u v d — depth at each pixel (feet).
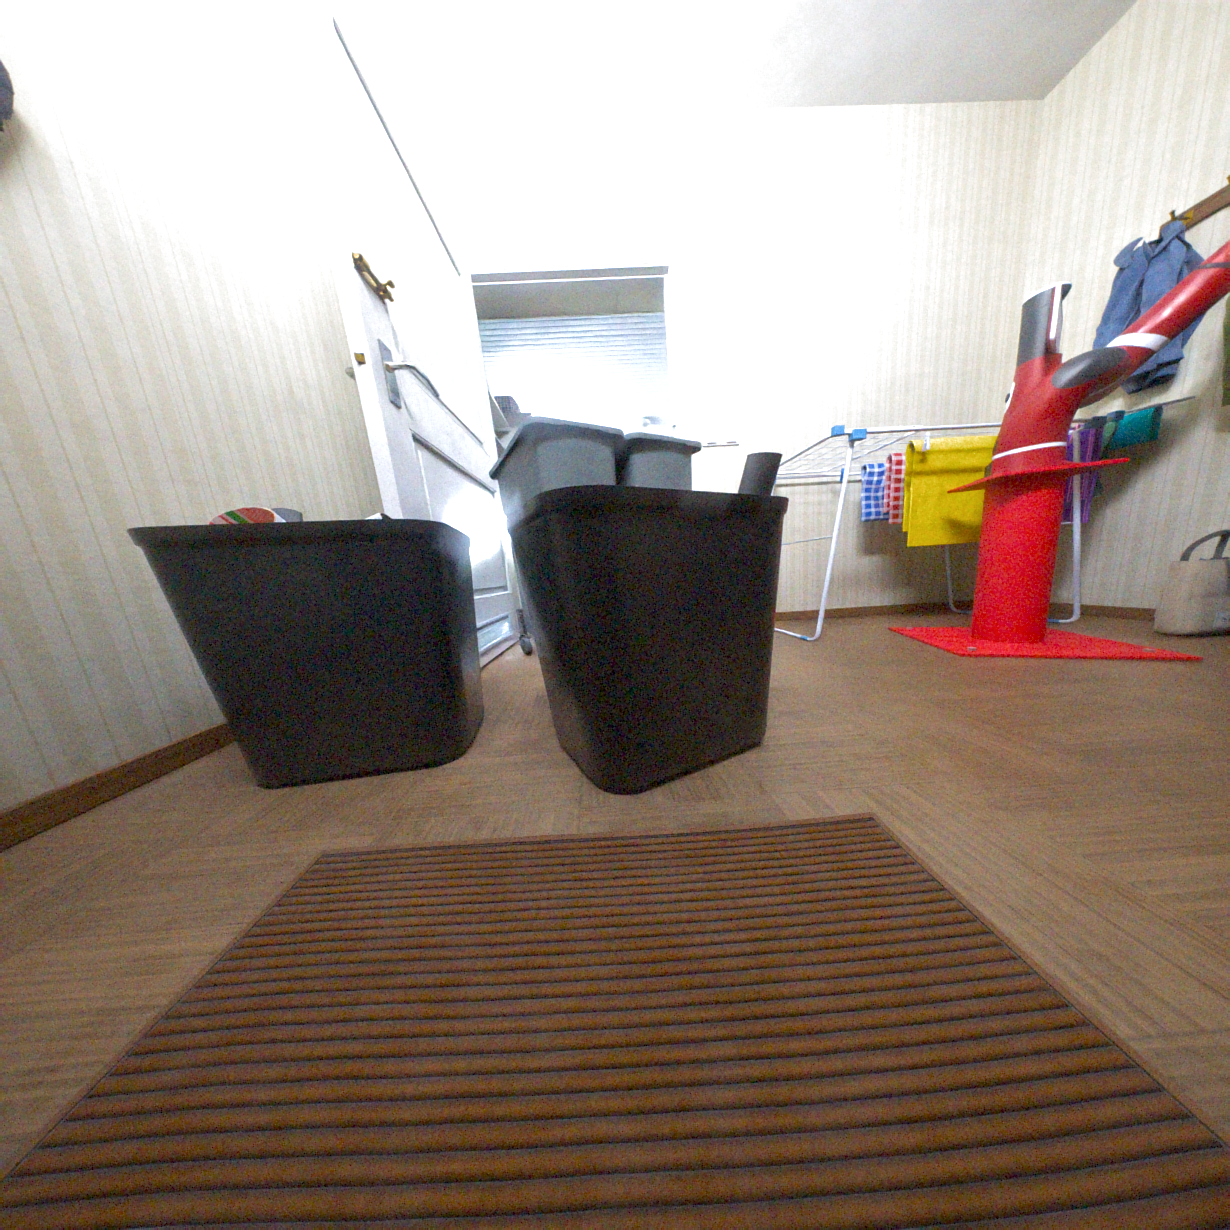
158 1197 0.548
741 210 4.693
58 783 1.565
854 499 5.453
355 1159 0.573
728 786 1.512
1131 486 4.192
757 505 1.482
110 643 1.781
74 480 1.717
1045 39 4.033
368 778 1.749
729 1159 0.551
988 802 1.321
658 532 1.292
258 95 3.105
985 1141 0.554
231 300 2.639
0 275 1.558
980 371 5.166
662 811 1.380
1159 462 3.971
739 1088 0.625
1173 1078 0.618
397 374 2.658
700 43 3.903
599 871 1.098
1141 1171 0.519
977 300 4.989
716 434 5.181
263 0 3.285
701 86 4.252
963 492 4.046
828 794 1.421
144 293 2.091
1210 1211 0.485
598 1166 0.552
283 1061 0.699
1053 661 2.893
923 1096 0.603
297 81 2.068
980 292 4.971
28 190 1.670
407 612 1.607
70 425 1.724
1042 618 3.319
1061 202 4.511
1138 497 4.148
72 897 1.143
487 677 3.445
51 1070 0.719
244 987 0.835
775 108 4.498
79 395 1.767
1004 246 4.874
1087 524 4.593
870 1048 0.666
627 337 8.717
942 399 5.222
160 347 2.143
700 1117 0.595
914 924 0.885
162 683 1.974
